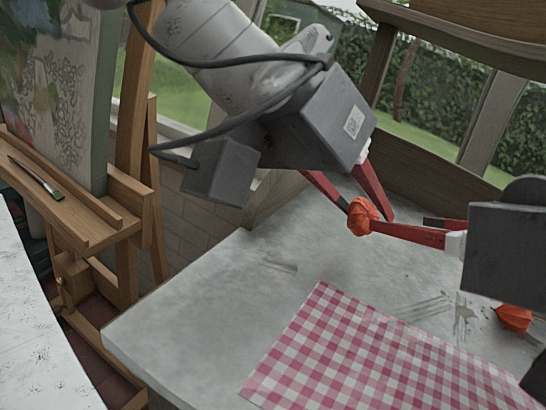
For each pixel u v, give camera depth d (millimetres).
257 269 348
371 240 459
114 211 525
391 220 361
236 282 323
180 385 210
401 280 392
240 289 316
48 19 427
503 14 349
